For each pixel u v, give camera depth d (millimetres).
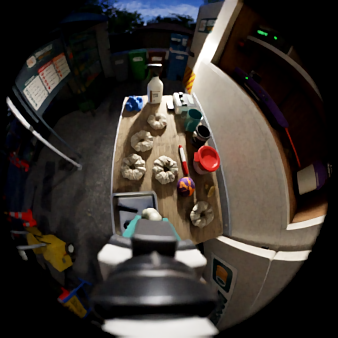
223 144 379
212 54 282
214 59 301
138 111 522
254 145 215
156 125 466
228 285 130
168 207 360
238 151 292
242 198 266
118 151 421
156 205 327
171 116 530
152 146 447
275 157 139
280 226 86
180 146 442
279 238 72
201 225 323
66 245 551
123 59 1476
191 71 880
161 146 452
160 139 465
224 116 345
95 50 1124
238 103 250
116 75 1857
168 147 454
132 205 345
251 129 219
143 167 390
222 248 265
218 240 306
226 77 264
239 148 286
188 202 374
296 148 148
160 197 371
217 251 291
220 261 247
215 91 364
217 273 230
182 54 1561
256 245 145
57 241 487
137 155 409
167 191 383
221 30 136
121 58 1431
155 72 378
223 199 366
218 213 364
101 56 1396
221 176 388
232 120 302
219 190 400
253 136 215
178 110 505
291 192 99
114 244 56
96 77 1331
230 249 219
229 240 260
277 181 130
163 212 351
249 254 130
